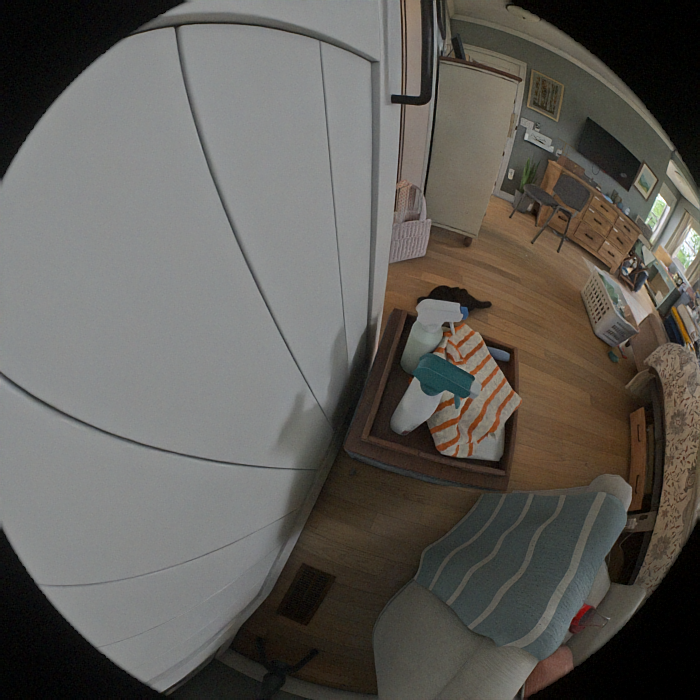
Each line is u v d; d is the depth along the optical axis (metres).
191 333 0.097
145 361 0.073
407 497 0.682
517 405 0.384
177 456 0.102
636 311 1.104
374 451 0.414
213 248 0.091
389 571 0.538
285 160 0.104
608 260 1.345
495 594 0.183
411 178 1.015
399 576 0.523
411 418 0.310
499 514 0.474
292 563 0.562
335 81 0.086
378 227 0.317
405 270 1.240
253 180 0.092
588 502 0.197
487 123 0.592
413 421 0.316
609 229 1.071
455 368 0.246
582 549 0.125
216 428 0.135
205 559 0.133
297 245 0.160
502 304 1.101
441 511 0.642
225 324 0.119
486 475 0.367
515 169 1.613
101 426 0.052
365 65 0.093
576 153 0.867
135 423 0.071
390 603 0.408
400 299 1.126
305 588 0.503
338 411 0.559
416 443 0.417
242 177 0.084
